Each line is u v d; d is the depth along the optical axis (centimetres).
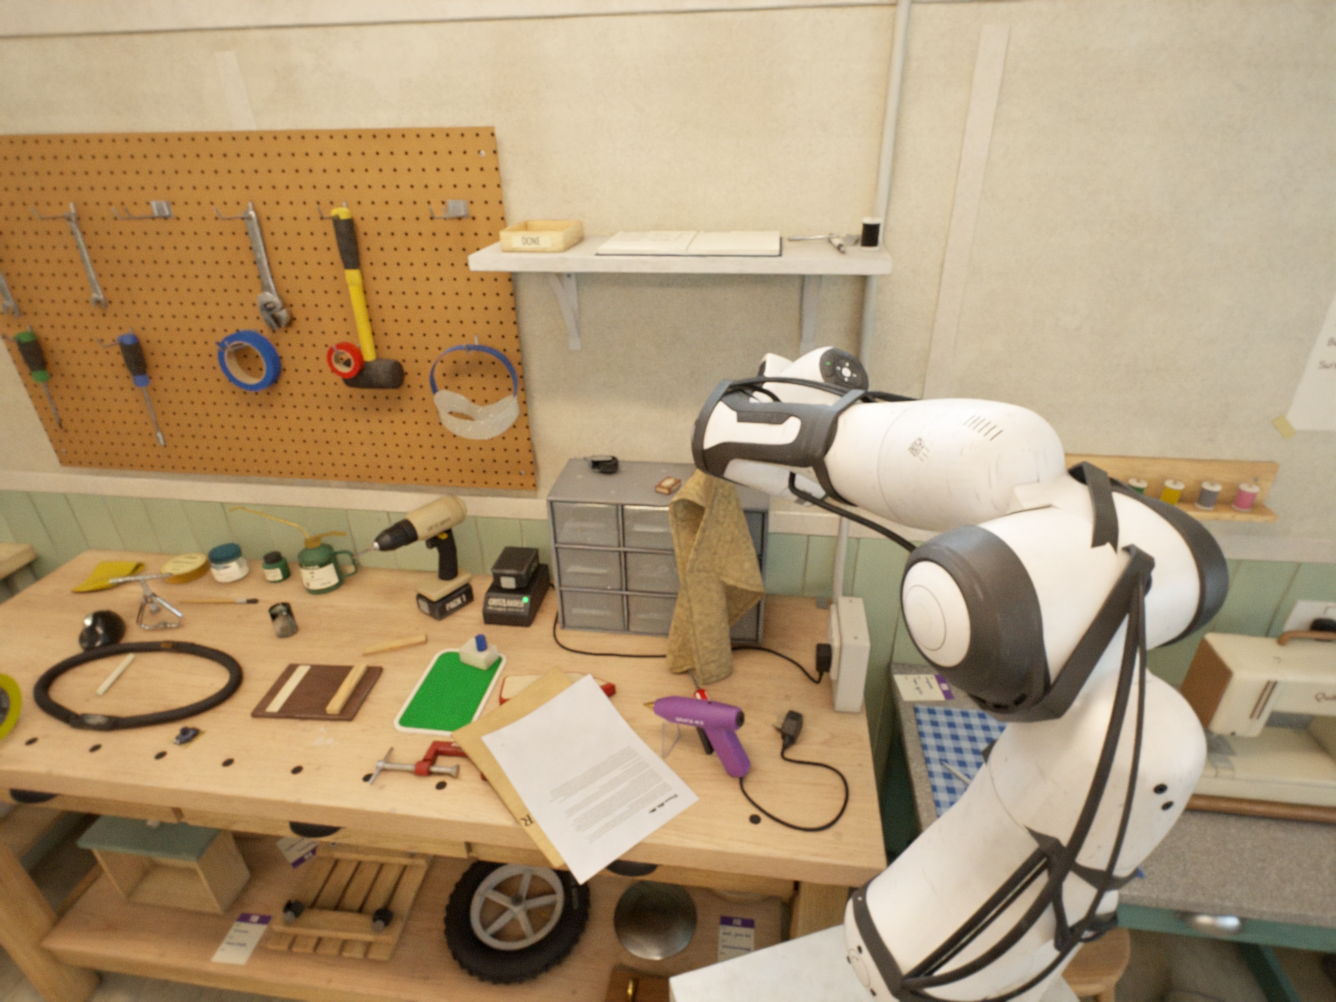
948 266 118.1
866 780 110.7
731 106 112.1
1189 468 127.4
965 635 44.0
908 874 59.1
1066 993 88.0
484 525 155.7
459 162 119.3
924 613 46.2
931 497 54.1
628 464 141.3
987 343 123.6
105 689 130.7
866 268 101.6
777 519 144.8
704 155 115.9
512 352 133.9
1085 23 101.3
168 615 150.7
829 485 64.8
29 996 170.3
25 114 127.9
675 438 140.2
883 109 109.5
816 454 63.5
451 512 142.7
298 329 137.7
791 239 114.6
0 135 127.9
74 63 122.7
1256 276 113.2
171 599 155.7
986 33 102.9
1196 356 119.9
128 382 148.7
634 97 113.4
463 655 134.3
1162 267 114.4
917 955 55.8
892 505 59.2
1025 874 48.0
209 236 131.4
